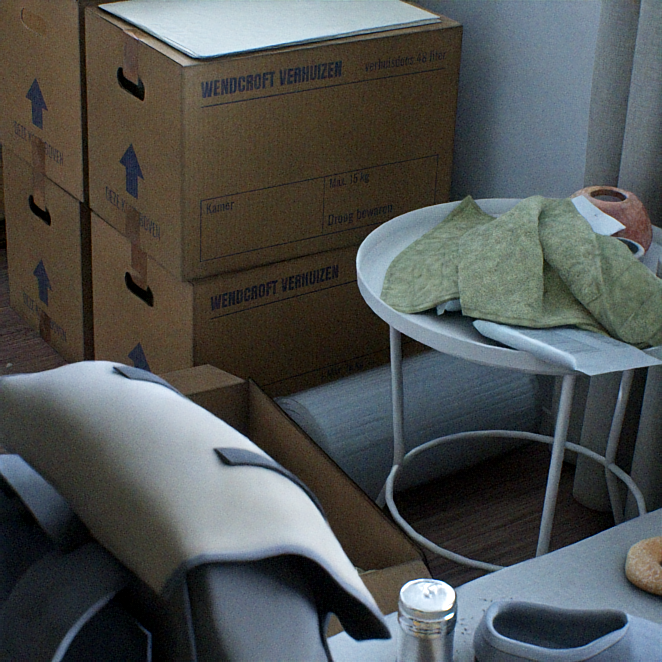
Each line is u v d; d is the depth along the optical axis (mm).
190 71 2221
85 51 2500
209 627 972
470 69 2619
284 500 998
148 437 1023
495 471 2558
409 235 2110
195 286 2365
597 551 1628
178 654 979
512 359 1782
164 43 2296
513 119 2558
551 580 1576
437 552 2001
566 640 1449
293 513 992
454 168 2715
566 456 2520
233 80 2265
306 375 2565
